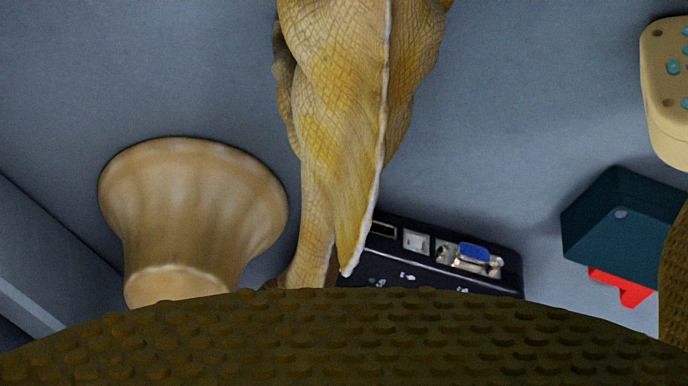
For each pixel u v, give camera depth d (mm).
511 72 442
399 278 501
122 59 446
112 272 542
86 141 482
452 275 500
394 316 154
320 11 316
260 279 550
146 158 477
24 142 484
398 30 307
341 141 327
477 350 144
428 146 475
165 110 466
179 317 154
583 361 139
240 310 156
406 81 324
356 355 141
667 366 139
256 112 464
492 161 480
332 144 332
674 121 386
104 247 536
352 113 317
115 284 541
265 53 440
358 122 314
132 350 145
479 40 430
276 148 480
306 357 142
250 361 141
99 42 440
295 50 330
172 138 476
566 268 533
